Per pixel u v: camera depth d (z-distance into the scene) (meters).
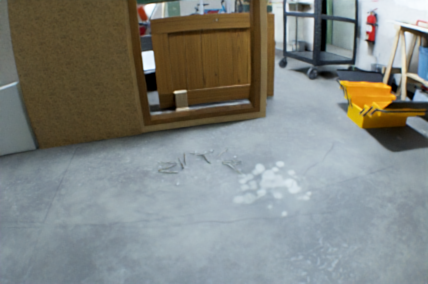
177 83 1.651
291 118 1.510
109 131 1.379
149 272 0.641
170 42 1.507
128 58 1.206
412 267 0.512
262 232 0.761
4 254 0.616
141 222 0.823
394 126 1.352
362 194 0.857
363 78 1.567
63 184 1.017
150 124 1.410
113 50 1.168
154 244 0.737
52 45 1.067
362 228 0.709
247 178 1.018
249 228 0.782
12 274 0.551
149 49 4.088
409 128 1.320
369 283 0.520
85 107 1.279
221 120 1.498
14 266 0.582
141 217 0.845
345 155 1.110
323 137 1.279
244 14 1.492
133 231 0.785
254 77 1.391
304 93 1.929
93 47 1.134
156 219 0.836
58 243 0.711
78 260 0.658
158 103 1.865
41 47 1.054
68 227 0.784
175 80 1.638
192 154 1.204
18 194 0.936
